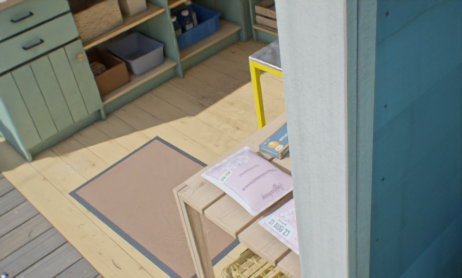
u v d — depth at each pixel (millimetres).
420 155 812
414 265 1008
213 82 3490
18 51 2759
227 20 3884
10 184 2949
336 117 628
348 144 644
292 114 688
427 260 1042
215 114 3204
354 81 599
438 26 705
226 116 3173
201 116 3208
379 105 670
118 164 2949
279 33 627
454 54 759
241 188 1159
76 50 2978
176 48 3453
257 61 2222
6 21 2660
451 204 1006
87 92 3129
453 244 1107
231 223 1146
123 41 3633
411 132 770
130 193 2749
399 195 831
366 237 779
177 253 2393
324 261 819
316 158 699
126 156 2999
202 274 1412
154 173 2847
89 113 3193
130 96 3427
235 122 3114
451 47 746
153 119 3252
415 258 975
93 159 3023
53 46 2877
